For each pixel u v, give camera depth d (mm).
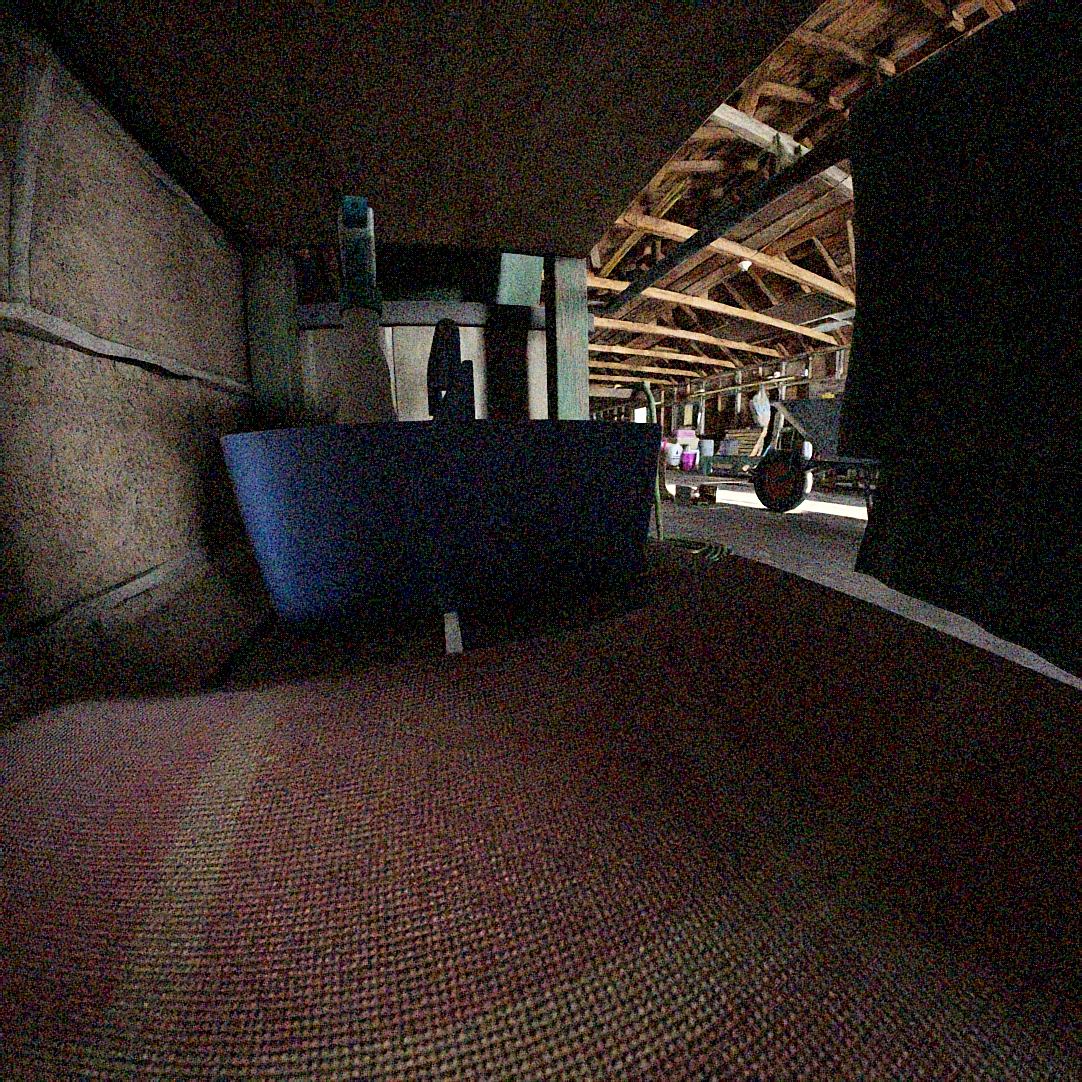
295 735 74
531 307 648
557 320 539
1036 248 99
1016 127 81
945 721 57
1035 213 93
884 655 79
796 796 60
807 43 1346
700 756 73
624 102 224
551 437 201
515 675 98
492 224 419
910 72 113
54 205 122
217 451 371
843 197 1878
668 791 66
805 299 3712
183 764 62
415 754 71
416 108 223
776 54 1555
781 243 2643
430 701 87
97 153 139
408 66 180
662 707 86
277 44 137
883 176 156
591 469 216
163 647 167
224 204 288
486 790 65
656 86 205
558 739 78
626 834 58
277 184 281
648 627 121
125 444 226
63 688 120
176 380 289
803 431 1591
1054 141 69
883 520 254
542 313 657
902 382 192
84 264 160
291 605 179
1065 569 130
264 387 445
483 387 676
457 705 86
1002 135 88
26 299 121
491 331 650
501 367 674
